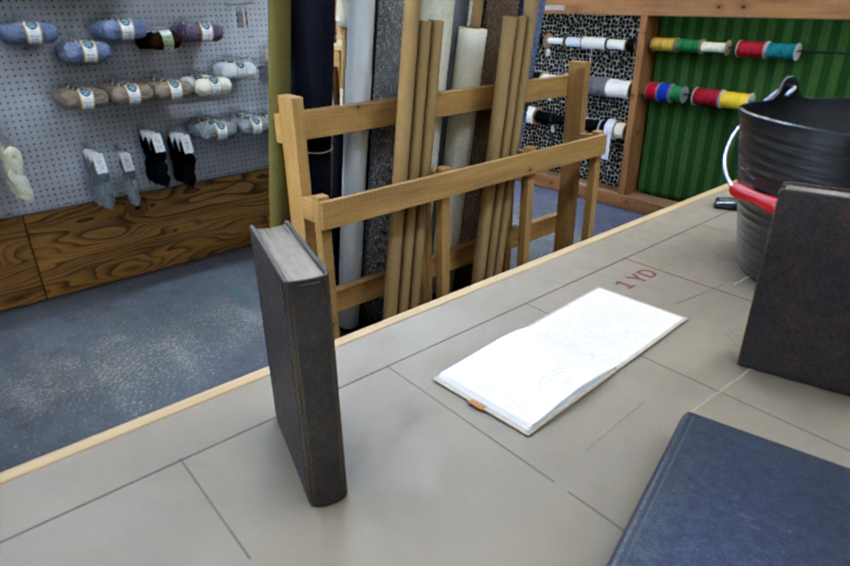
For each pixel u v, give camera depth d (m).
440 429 0.576
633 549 0.412
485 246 2.475
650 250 0.968
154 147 2.740
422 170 2.138
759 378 0.646
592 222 2.843
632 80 3.635
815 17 2.845
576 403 0.610
